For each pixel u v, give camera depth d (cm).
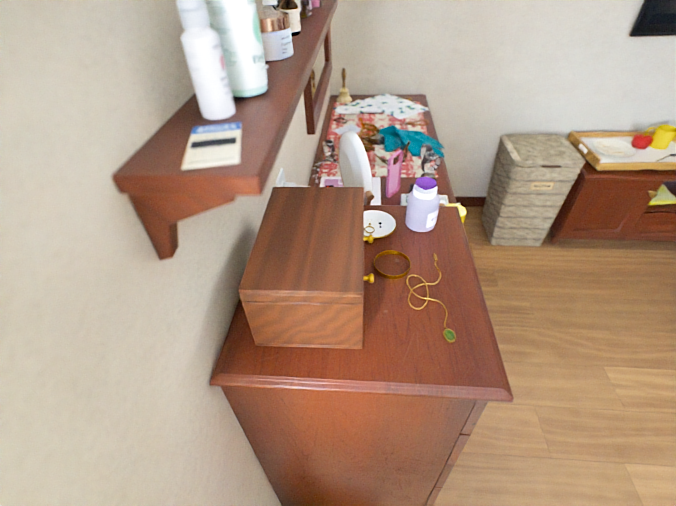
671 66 180.7
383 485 82.3
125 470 34.0
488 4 169.3
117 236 32.1
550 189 185.3
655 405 143.6
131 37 33.4
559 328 171.4
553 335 168.7
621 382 150.9
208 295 51.2
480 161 222.6
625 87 188.7
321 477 81.7
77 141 27.5
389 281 63.5
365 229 72.9
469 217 235.9
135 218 34.6
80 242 28.0
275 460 76.3
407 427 60.3
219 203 32.9
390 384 49.7
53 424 25.9
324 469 77.9
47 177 25.0
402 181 131.2
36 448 24.6
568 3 166.8
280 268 48.8
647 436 135.3
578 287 189.4
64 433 26.9
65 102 26.3
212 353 53.1
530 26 173.9
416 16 174.6
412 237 71.9
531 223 202.2
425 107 179.6
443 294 60.9
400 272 65.0
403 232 73.2
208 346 51.6
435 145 149.9
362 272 47.7
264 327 51.4
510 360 160.0
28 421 24.0
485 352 52.6
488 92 195.4
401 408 55.8
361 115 175.9
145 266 36.4
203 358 50.1
